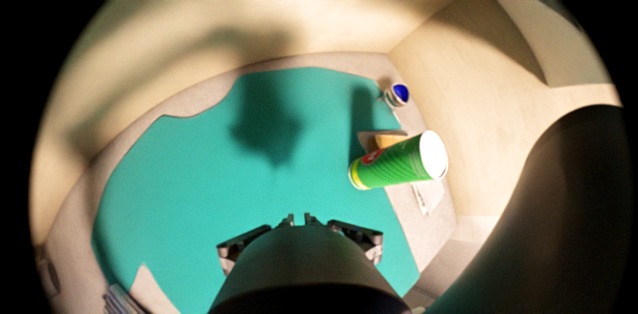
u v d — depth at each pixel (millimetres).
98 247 113
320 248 53
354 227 145
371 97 379
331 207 330
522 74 153
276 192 289
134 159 171
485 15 124
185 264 216
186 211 223
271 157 286
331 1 170
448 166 487
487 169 369
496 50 172
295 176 303
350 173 341
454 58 279
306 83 313
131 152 166
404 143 215
